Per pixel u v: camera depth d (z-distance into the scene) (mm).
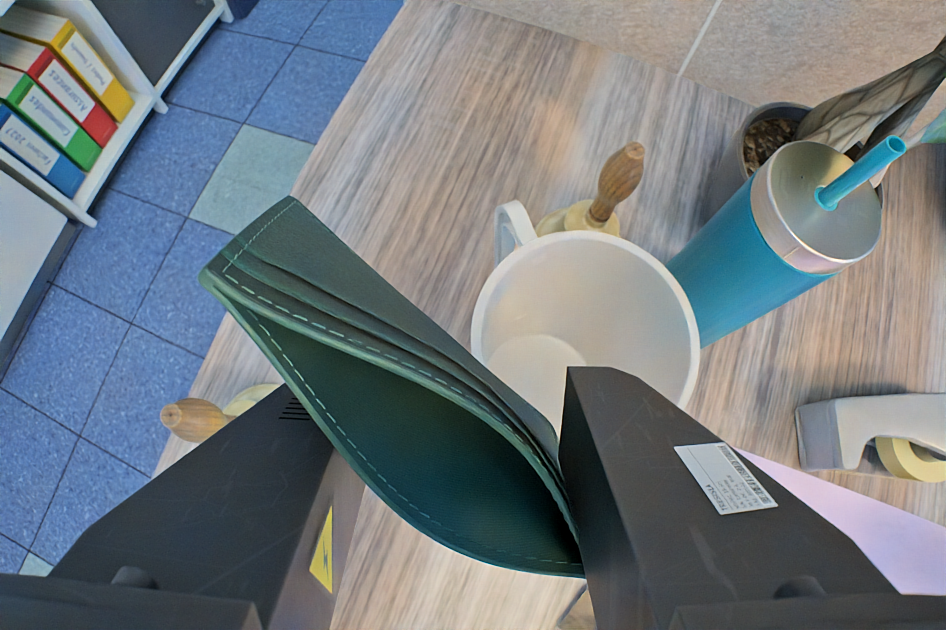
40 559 1058
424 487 107
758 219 252
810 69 430
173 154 1354
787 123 387
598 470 87
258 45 1458
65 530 1078
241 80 1420
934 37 359
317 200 469
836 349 429
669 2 434
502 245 334
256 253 93
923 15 349
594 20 491
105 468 1121
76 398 1166
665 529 70
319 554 77
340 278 107
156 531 69
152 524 70
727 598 57
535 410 165
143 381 1179
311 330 81
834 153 247
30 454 1126
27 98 993
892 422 353
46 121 1060
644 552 66
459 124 491
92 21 1047
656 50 494
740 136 367
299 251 106
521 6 510
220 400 420
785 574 60
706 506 73
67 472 1116
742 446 407
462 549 101
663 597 58
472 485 117
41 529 1077
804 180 242
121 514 72
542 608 375
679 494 77
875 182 319
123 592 51
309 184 474
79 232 1293
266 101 1396
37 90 1009
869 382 420
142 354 1198
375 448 100
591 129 490
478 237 458
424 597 378
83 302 1236
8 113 966
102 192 1322
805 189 241
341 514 94
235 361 429
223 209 1302
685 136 489
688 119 495
